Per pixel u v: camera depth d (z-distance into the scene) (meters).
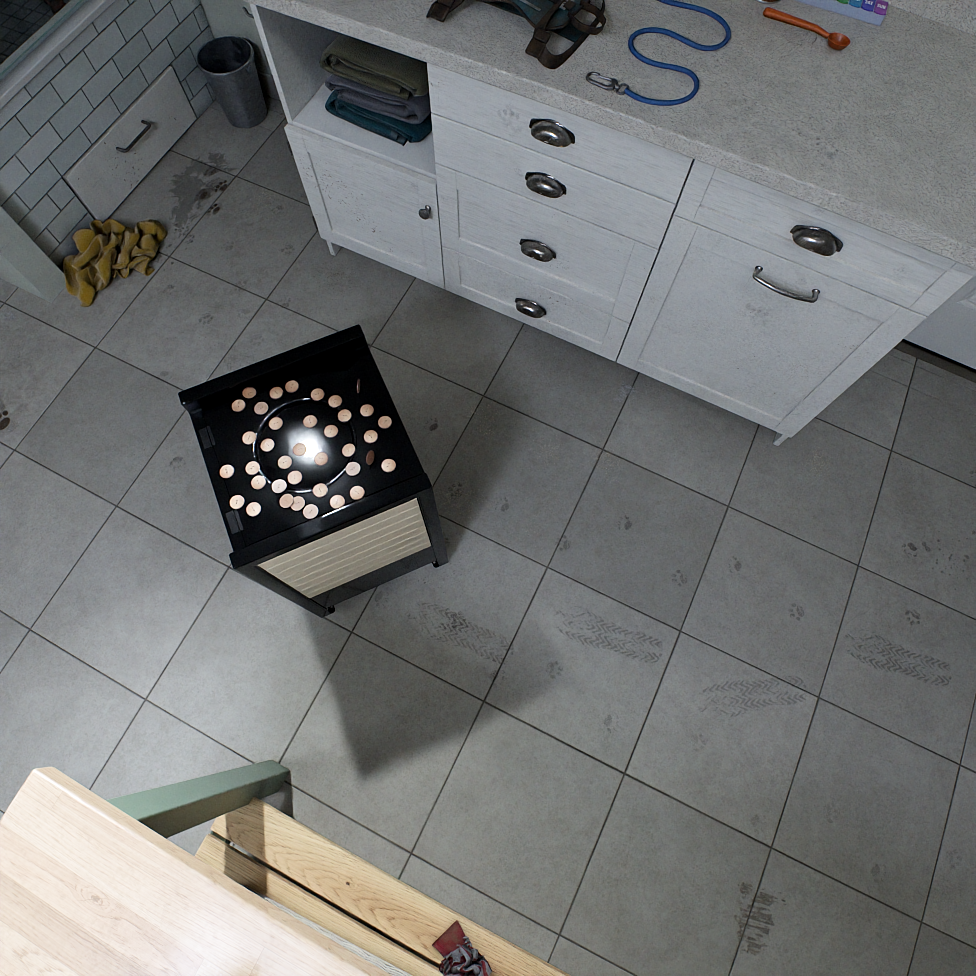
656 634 1.693
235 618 1.696
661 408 1.921
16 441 1.864
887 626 1.704
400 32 1.187
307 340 1.990
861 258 1.182
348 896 1.290
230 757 1.578
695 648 1.681
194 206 2.171
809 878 1.496
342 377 1.258
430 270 1.882
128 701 1.619
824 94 1.144
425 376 1.950
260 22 1.359
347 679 1.646
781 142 1.100
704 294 1.461
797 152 1.093
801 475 1.852
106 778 1.556
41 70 1.718
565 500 1.819
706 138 1.100
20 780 1.550
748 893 1.485
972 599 1.731
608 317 1.690
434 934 1.268
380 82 1.457
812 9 1.228
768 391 1.660
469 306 2.039
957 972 1.426
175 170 2.227
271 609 1.706
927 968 1.430
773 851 1.516
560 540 1.780
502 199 1.482
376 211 1.760
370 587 1.647
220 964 0.680
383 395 1.248
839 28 1.210
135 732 1.594
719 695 1.641
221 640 1.676
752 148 1.094
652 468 1.854
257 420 1.224
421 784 1.562
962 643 1.689
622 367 1.968
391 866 1.499
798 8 1.228
